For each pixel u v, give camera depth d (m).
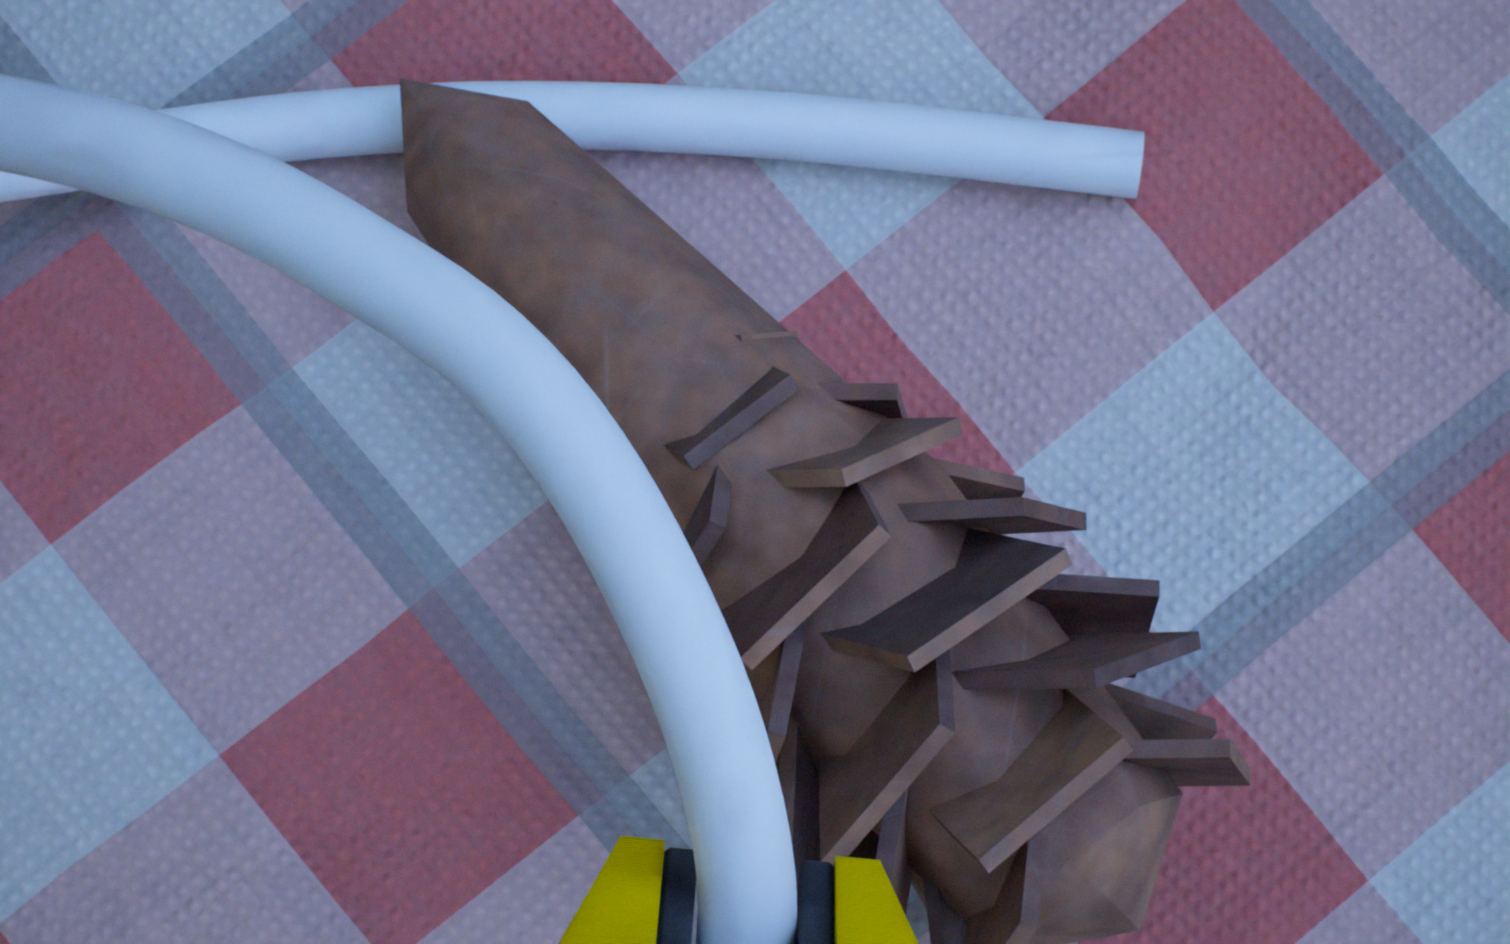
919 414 0.357
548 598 0.350
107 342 0.353
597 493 0.237
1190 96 0.364
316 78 0.362
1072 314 0.359
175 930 0.341
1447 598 0.354
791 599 0.319
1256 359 0.361
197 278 0.355
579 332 0.335
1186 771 0.324
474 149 0.342
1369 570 0.354
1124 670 0.315
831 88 0.364
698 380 0.330
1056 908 0.318
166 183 0.245
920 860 0.325
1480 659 0.353
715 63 0.364
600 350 0.333
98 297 0.354
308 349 0.355
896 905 0.242
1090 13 0.367
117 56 0.362
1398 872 0.348
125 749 0.345
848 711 0.322
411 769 0.346
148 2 0.363
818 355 0.359
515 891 0.343
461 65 0.363
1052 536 0.354
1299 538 0.355
